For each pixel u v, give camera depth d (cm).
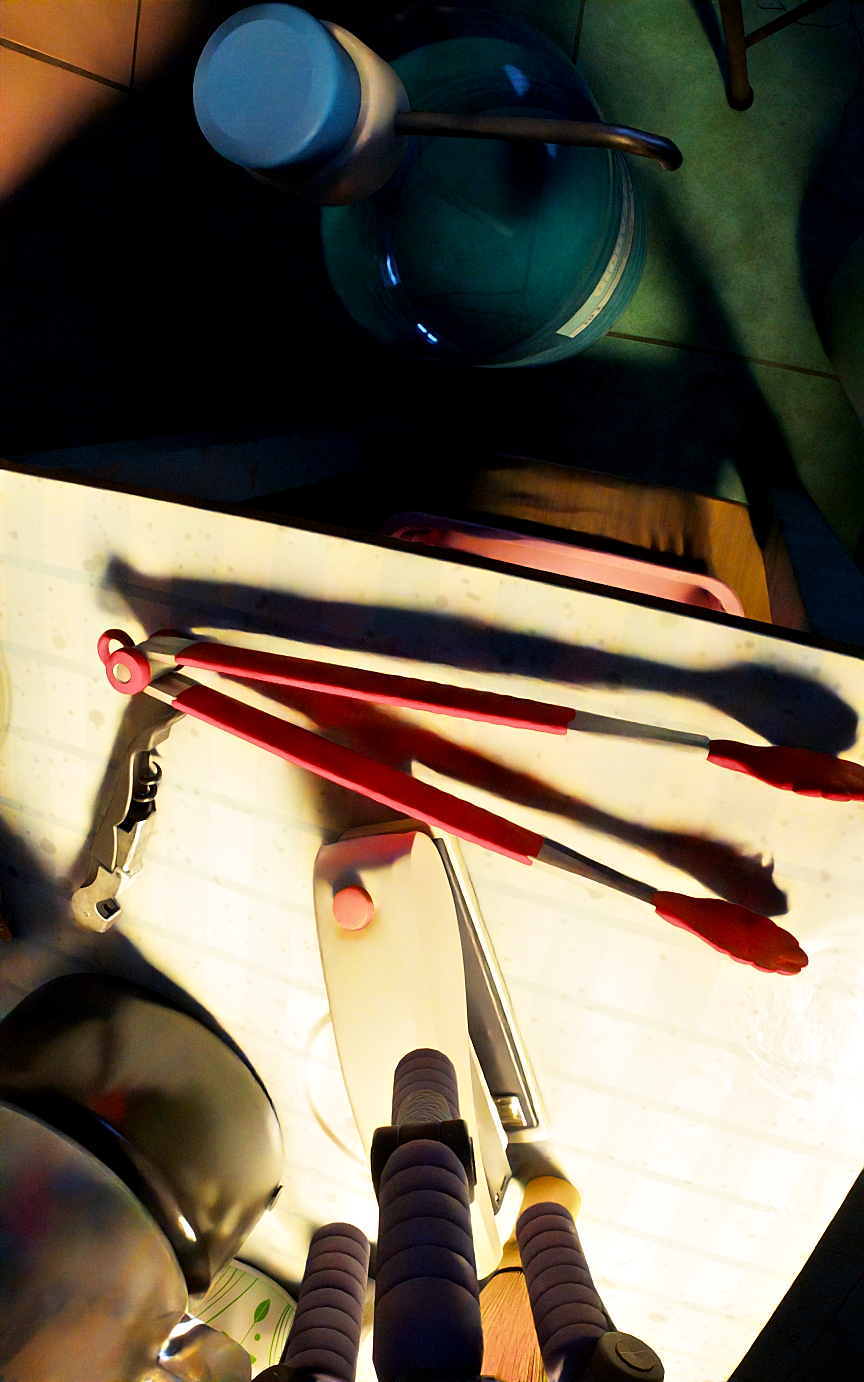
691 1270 34.0
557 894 30.0
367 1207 38.8
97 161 50.3
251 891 34.5
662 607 26.8
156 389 63.0
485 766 29.3
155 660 29.4
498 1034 31.8
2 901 39.6
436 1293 10.1
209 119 40.8
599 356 94.0
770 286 85.9
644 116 84.0
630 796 28.0
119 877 34.8
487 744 29.0
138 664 29.0
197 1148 33.5
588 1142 33.3
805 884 27.0
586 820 28.7
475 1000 31.7
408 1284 10.3
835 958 27.4
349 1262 17.6
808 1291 127.5
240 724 29.3
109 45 47.7
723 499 74.5
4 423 49.9
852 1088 28.8
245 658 28.9
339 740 30.8
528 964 31.3
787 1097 29.7
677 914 26.4
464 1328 9.7
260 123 40.1
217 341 68.7
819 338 86.0
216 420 71.8
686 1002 29.8
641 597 27.6
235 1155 34.9
